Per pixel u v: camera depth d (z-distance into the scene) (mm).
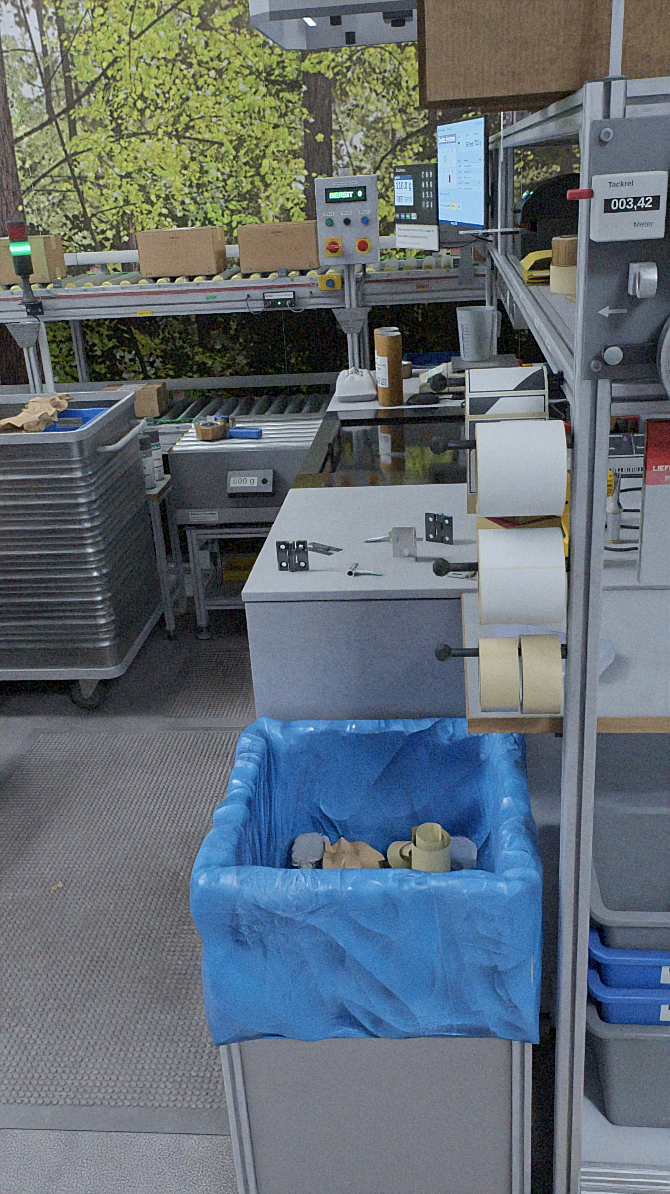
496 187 3102
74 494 3253
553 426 1221
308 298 4011
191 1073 2138
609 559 1936
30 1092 2121
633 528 2082
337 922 1512
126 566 3601
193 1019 2272
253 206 4455
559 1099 1625
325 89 4255
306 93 4267
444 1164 1715
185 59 4262
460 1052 1618
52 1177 1948
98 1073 2153
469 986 1534
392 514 2266
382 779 1936
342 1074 1660
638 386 1190
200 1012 2287
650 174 1053
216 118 4335
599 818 1830
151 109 4346
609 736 1942
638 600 1776
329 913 1511
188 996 2332
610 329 1163
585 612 1317
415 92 4229
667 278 1136
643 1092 1750
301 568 1976
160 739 3413
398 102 4248
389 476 2549
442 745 1885
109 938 2531
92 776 3224
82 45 4278
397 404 3284
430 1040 1615
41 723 3583
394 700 1955
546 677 1312
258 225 4063
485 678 1324
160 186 4459
